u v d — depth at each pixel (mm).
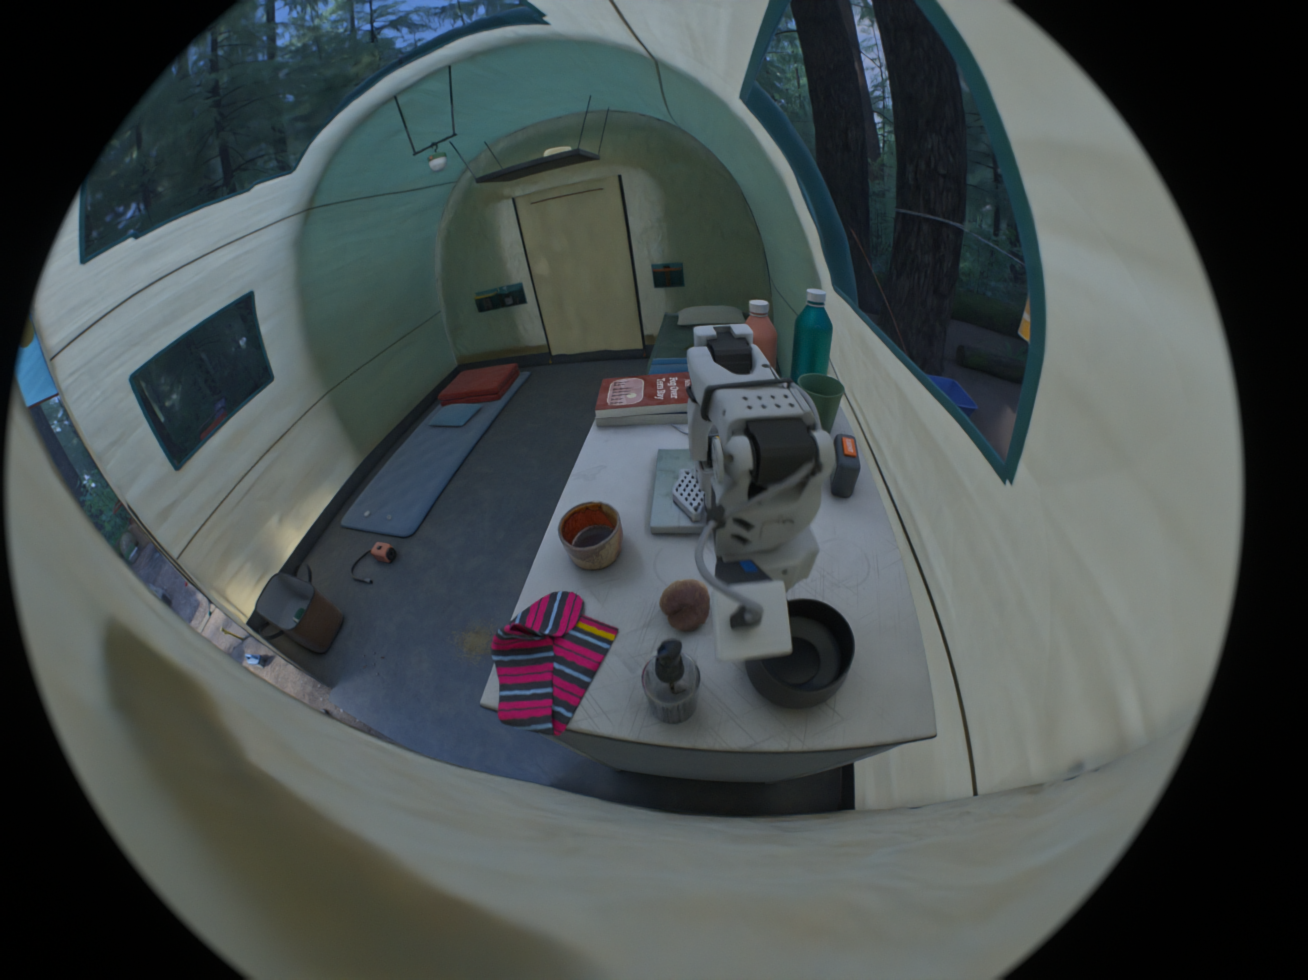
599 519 484
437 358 3007
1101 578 117
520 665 370
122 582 71
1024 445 221
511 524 1781
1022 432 219
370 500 2082
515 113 1379
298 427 1694
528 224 2302
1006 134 71
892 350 515
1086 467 134
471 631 1360
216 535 1152
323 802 66
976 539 344
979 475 324
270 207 795
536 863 112
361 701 1126
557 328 2921
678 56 497
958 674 372
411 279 2358
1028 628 221
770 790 803
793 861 153
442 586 1545
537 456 2166
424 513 1914
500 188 2113
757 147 830
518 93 1076
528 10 364
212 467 1103
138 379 541
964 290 250
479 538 1740
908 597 348
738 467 178
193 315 727
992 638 294
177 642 87
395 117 886
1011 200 111
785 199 958
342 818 61
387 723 1062
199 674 81
